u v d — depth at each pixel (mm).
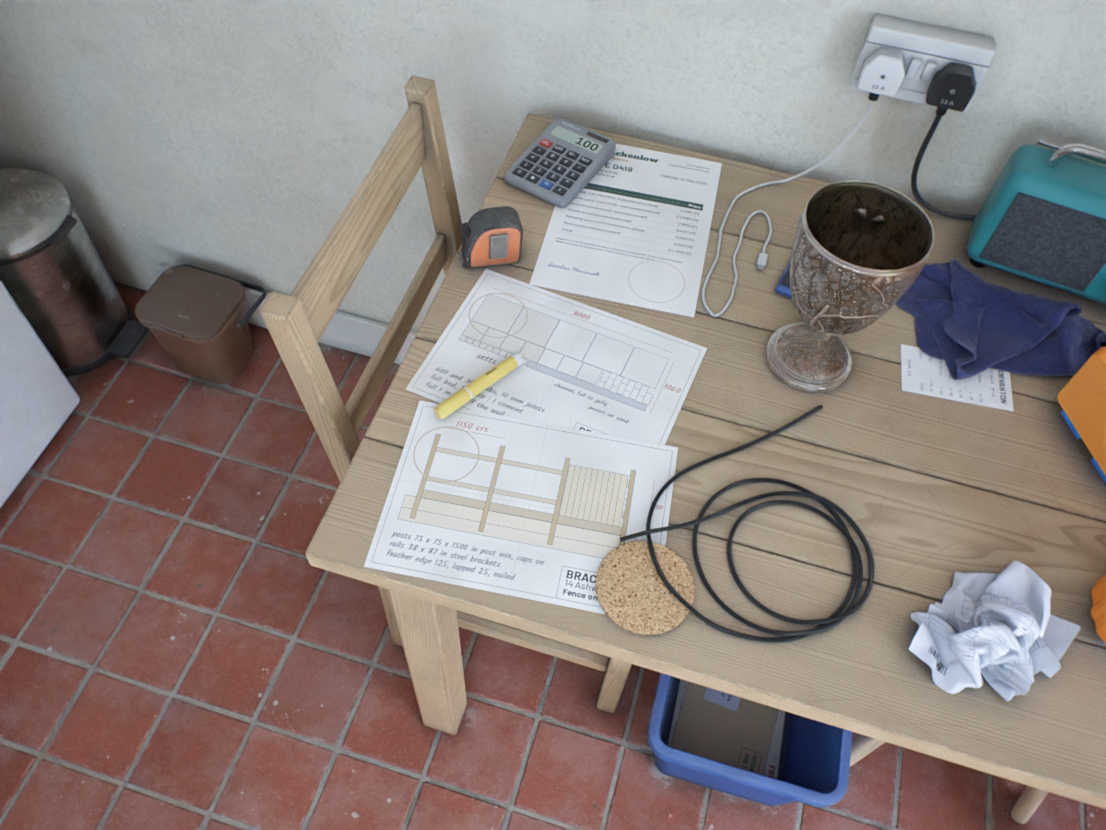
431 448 985
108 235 1940
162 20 1424
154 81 1536
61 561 1690
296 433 1873
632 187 1238
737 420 1026
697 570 918
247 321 1908
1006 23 1057
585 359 1065
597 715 1574
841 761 1314
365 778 1498
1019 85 1110
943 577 926
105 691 1559
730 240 1189
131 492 1778
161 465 1815
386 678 1594
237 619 1645
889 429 1028
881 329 1113
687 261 1163
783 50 1163
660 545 925
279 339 919
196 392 1919
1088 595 922
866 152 1246
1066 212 1055
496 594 893
